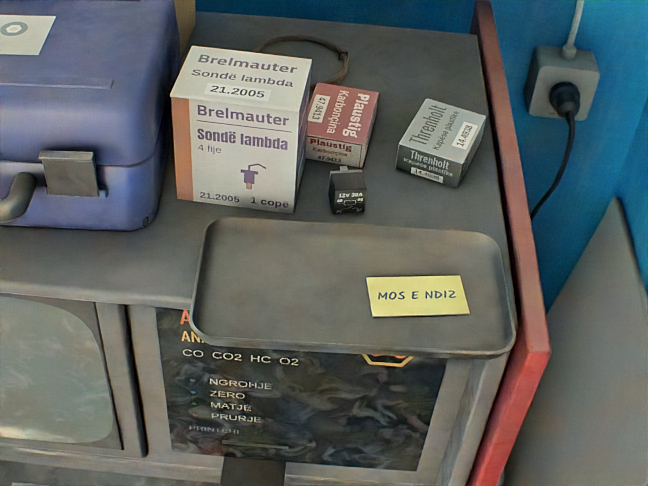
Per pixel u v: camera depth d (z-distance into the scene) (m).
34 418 0.840
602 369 1.209
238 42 0.940
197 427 0.857
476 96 0.896
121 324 0.739
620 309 1.190
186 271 0.695
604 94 1.201
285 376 0.791
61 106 0.632
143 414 0.848
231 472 0.879
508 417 0.717
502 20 1.131
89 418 0.836
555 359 1.389
